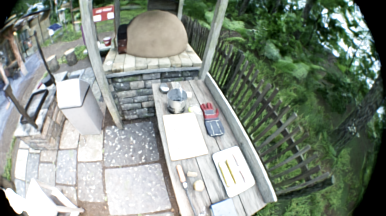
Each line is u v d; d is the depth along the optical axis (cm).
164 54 129.2
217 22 90.4
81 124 126.7
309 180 63.0
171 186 127.5
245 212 54.2
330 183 39.8
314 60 459.6
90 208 86.5
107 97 116.8
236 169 69.8
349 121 119.1
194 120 93.2
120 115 164.6
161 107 99.1
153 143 159.9
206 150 78.8
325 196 97.9
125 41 120.0
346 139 121.9
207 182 66.6
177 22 124.2
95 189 104.2
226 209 51.0
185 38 139.6
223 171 68.2
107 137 152.2
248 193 62.6
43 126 92.1
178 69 133.6
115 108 136.3
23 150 83.5
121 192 111.3
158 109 97.3
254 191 63.4
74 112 109.1
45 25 356.0
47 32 406.2
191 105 105.0
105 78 105.3
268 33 339.9
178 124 87.5
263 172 62.3
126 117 171.0
